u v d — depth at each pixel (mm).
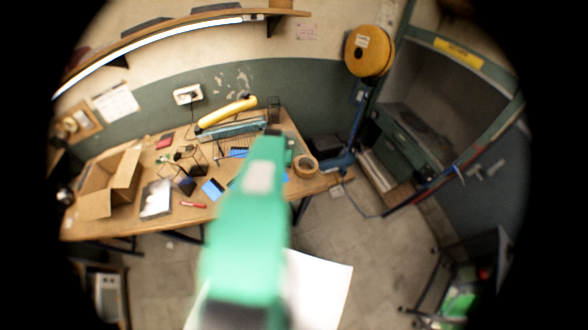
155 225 427
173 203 500
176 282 825
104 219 368
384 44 470
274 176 189
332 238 1233
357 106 1232
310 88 945
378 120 1169
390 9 535
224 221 126
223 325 58
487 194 614
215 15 290
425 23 606
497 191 520
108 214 305
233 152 691
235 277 93
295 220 1141
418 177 1113
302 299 426
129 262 788
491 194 576
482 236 544
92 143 502
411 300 788
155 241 1003
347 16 574
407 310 663
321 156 1145
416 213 1393
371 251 1147
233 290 84
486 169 622
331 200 1482
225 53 592
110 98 429
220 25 471
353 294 904
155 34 250
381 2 498
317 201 1467
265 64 718
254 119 774
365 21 608
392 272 998
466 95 657
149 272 803
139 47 361
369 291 909
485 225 605
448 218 1023
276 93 898
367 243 1199
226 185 577
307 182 622
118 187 364
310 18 560
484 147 594
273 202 145
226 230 120
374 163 1559
